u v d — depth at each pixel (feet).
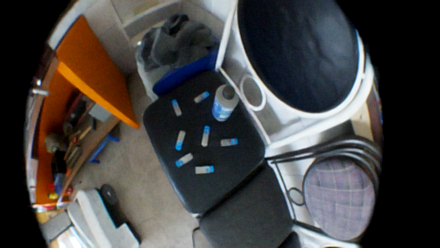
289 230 1.150
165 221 2.551
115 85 2.087
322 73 0.341
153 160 2.809
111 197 2.282
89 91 1.037
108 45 1.762
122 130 2.897
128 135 2.882
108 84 1.702
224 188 1.221
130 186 2.651
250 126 1.352
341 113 0.335
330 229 0.430
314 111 0.551
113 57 2.197
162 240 2.434
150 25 2.199
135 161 2.775
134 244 1.893
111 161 2.720
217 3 1.129
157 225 2.511
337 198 0.388
